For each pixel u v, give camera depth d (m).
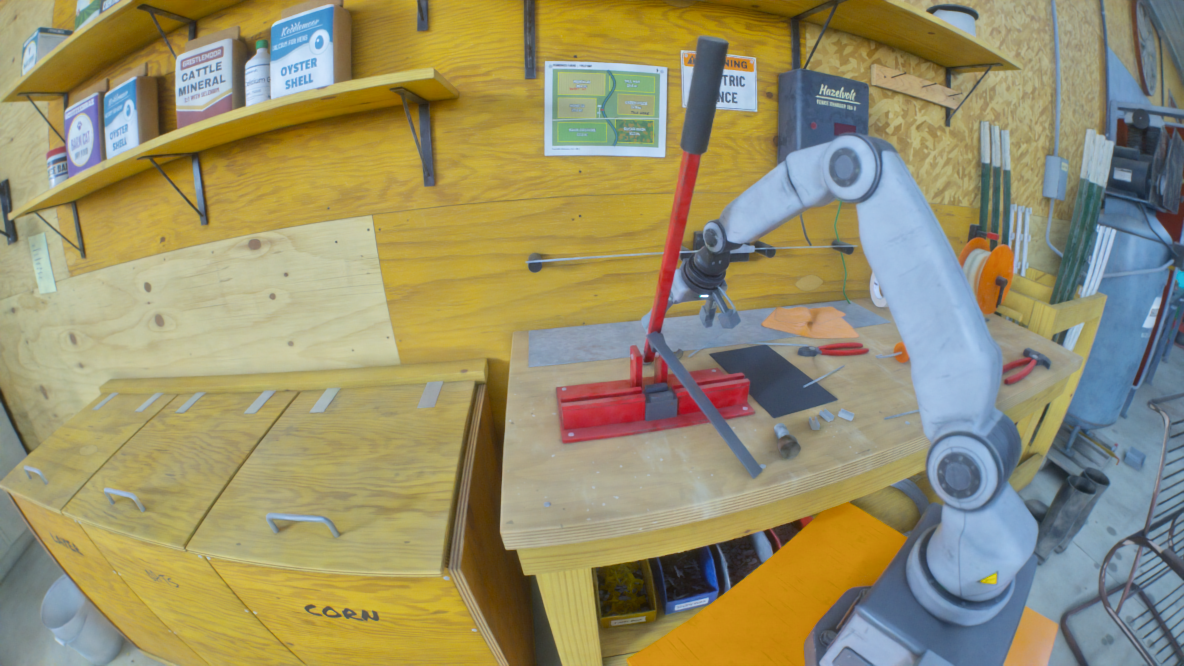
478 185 0.876
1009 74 1.028
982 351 0.254
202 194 0.705
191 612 0.449
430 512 0.552
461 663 0.590
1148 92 1.219
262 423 0.714
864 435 0.574
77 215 0.572
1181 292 1.293
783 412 0.651
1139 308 0.906
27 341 0.572
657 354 0.689
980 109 1.055
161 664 0.506
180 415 0.685
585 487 0.513
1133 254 0.898
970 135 1.081
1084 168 0.717
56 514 0.300
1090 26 1.018
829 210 1.067
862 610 0.282
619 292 1.029
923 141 1.053
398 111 0.780
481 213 0.899
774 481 0.505
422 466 0.651
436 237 0.895
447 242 0.904
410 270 0.907
